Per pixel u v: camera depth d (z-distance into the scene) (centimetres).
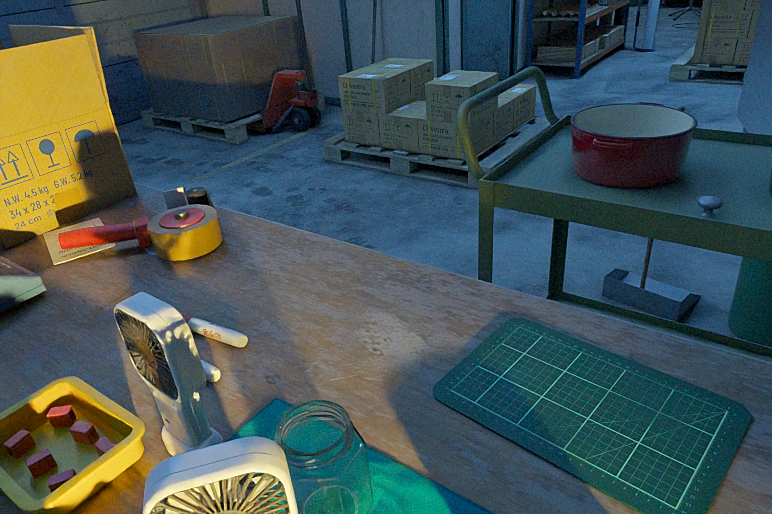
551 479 51.3
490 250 124.7
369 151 351.9
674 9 798.8
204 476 32.8
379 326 73.2
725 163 121.5
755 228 91.9
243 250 94.3
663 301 202.9
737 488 49.0
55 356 73.3
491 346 67.5
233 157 400.1
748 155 124.2
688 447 52.7
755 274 179.5
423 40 420.8
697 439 53.4
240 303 80.5
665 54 565.0
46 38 115.5
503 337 68.7
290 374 66.5
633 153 109.3
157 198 117.3
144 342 49.6
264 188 345.1
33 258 98.1
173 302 82.2
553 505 49.0
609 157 111.9
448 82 310.0
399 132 337.9
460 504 49.7
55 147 104.9
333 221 297.5
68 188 108.5
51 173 105.4
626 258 242.8
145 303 49.6
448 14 409.1
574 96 462.6
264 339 72.8
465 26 432.0
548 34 565.1
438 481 52.1
